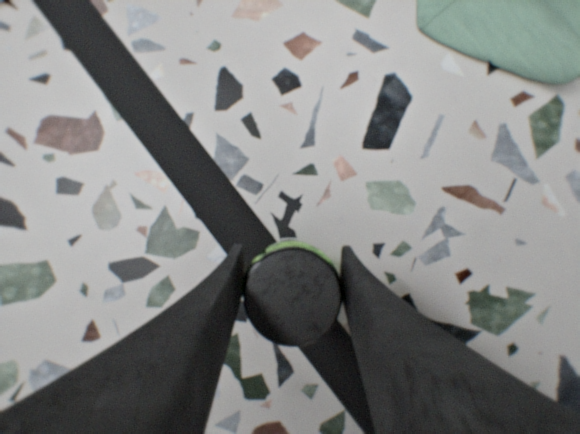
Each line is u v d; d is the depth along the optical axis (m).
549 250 0.230
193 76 0.232
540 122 0.233
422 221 0.230
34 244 0.227
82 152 0.229
